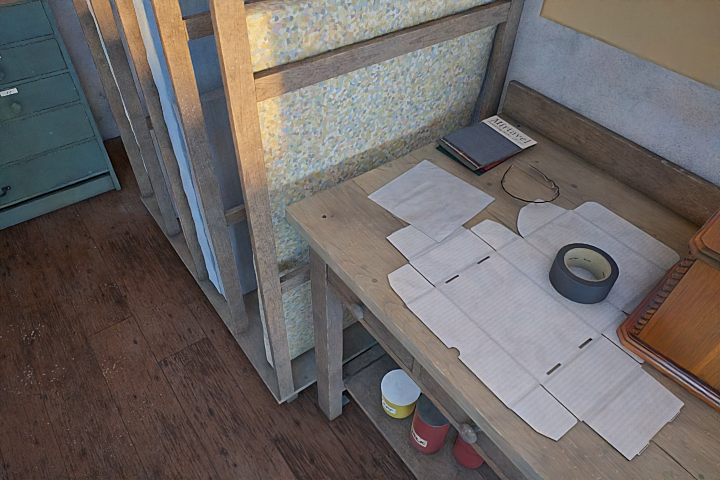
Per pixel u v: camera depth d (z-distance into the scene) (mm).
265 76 899
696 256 695
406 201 1105
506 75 1338
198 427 1627
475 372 810
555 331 869
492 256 991
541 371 814
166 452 1569
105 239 2209
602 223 1065
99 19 1522
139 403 1680
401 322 880
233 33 814
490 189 1142
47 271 2074
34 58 1909
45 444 1578
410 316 890
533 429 749
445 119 1374
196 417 1650
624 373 815
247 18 837
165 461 1550
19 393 1696
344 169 1249
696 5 781
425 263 974
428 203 1101
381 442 1605
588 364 825
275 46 904
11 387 1711
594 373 814
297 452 1577
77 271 2077
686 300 745
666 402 781
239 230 1733
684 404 783
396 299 915
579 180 1172
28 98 1975
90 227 2260
